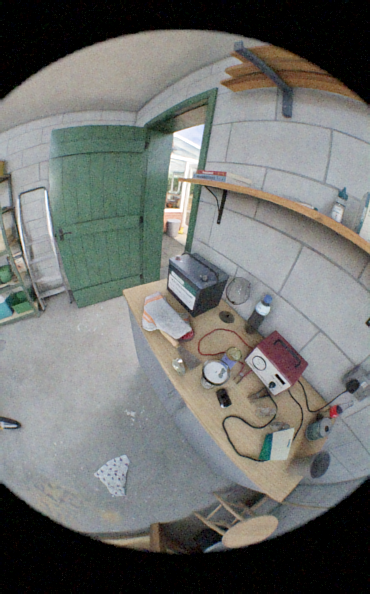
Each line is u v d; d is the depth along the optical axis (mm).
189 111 584
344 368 330
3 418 341
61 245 1224
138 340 915
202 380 445
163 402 950
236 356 480
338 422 298
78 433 727
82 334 1484
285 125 262
